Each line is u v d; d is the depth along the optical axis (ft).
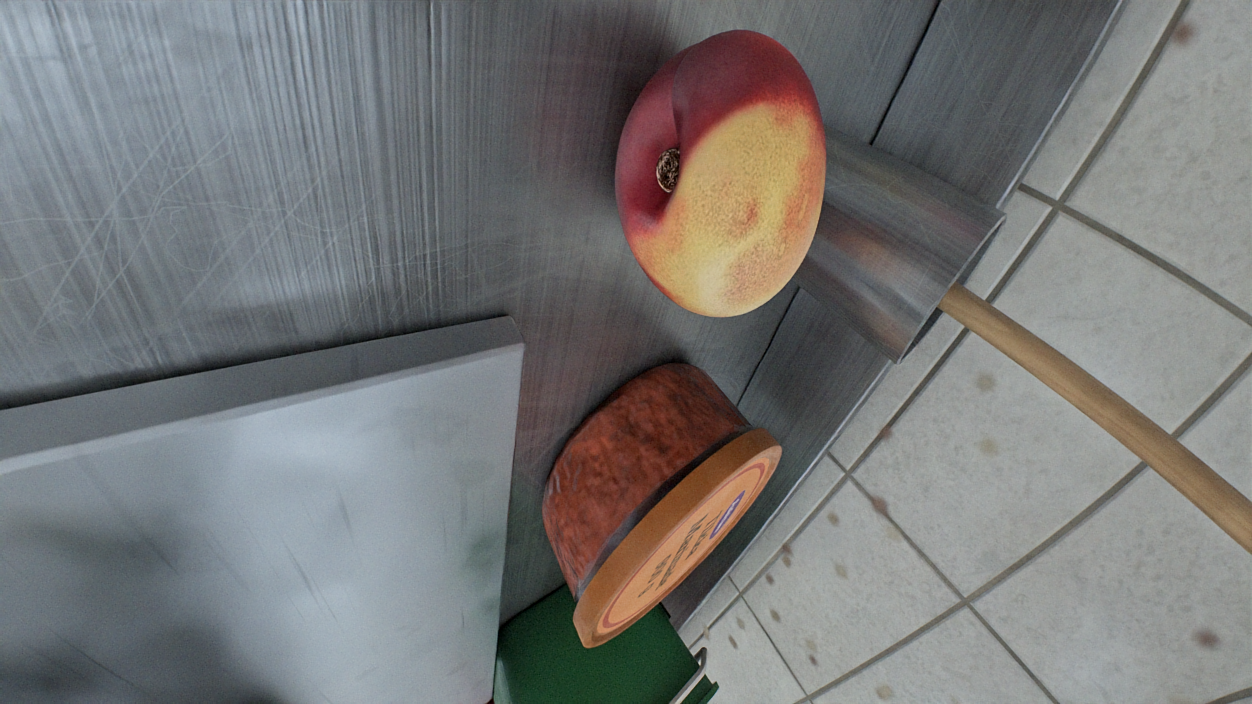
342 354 0.321
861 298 0.452
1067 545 0.595
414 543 0.466
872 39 0.561
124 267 0.216
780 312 0.944
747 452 0.557
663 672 0.964
